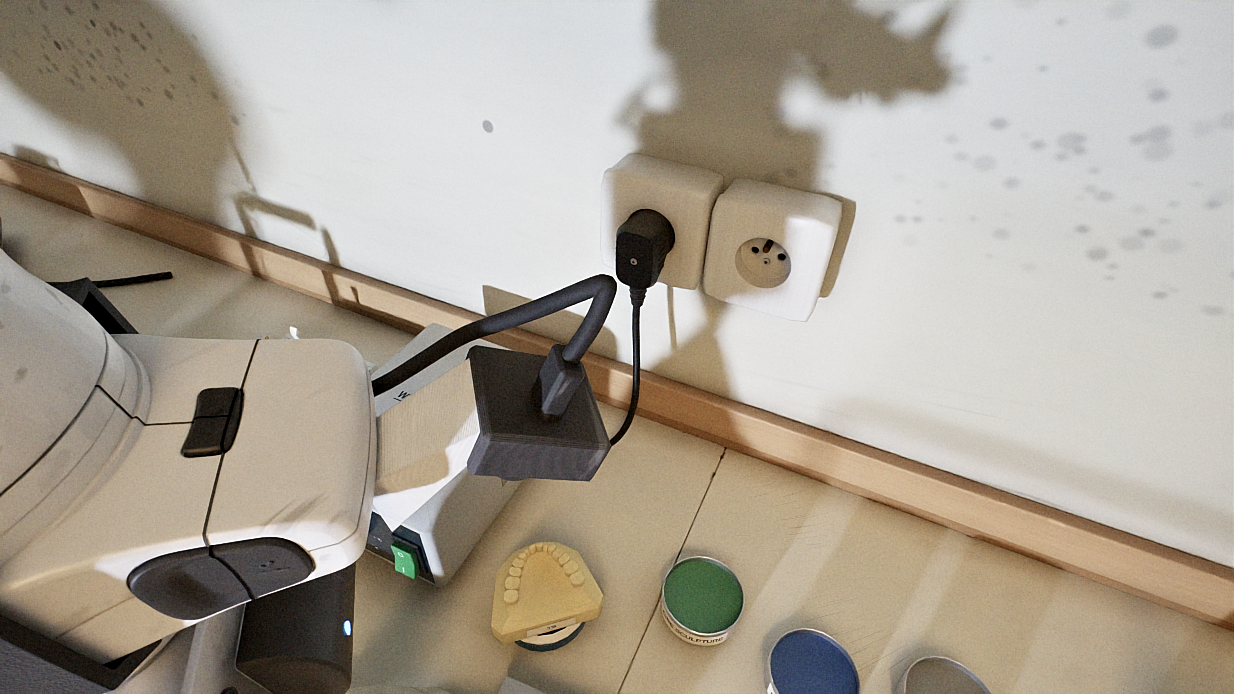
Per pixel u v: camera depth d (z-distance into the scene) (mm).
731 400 560
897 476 512
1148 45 304
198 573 131
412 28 479
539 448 157
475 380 165
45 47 699
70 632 123
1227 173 320
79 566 117
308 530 132
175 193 760
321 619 194
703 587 459
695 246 436
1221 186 324
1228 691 429
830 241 393
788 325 490
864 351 474
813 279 412
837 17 354
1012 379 436
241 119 627
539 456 160
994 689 425
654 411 594
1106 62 315
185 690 154
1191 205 334
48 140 817
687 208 421
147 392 147
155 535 123
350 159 593
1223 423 392
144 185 780
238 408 148
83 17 640
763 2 365
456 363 518
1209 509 430
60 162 838
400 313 679
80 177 839
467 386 166
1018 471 477
